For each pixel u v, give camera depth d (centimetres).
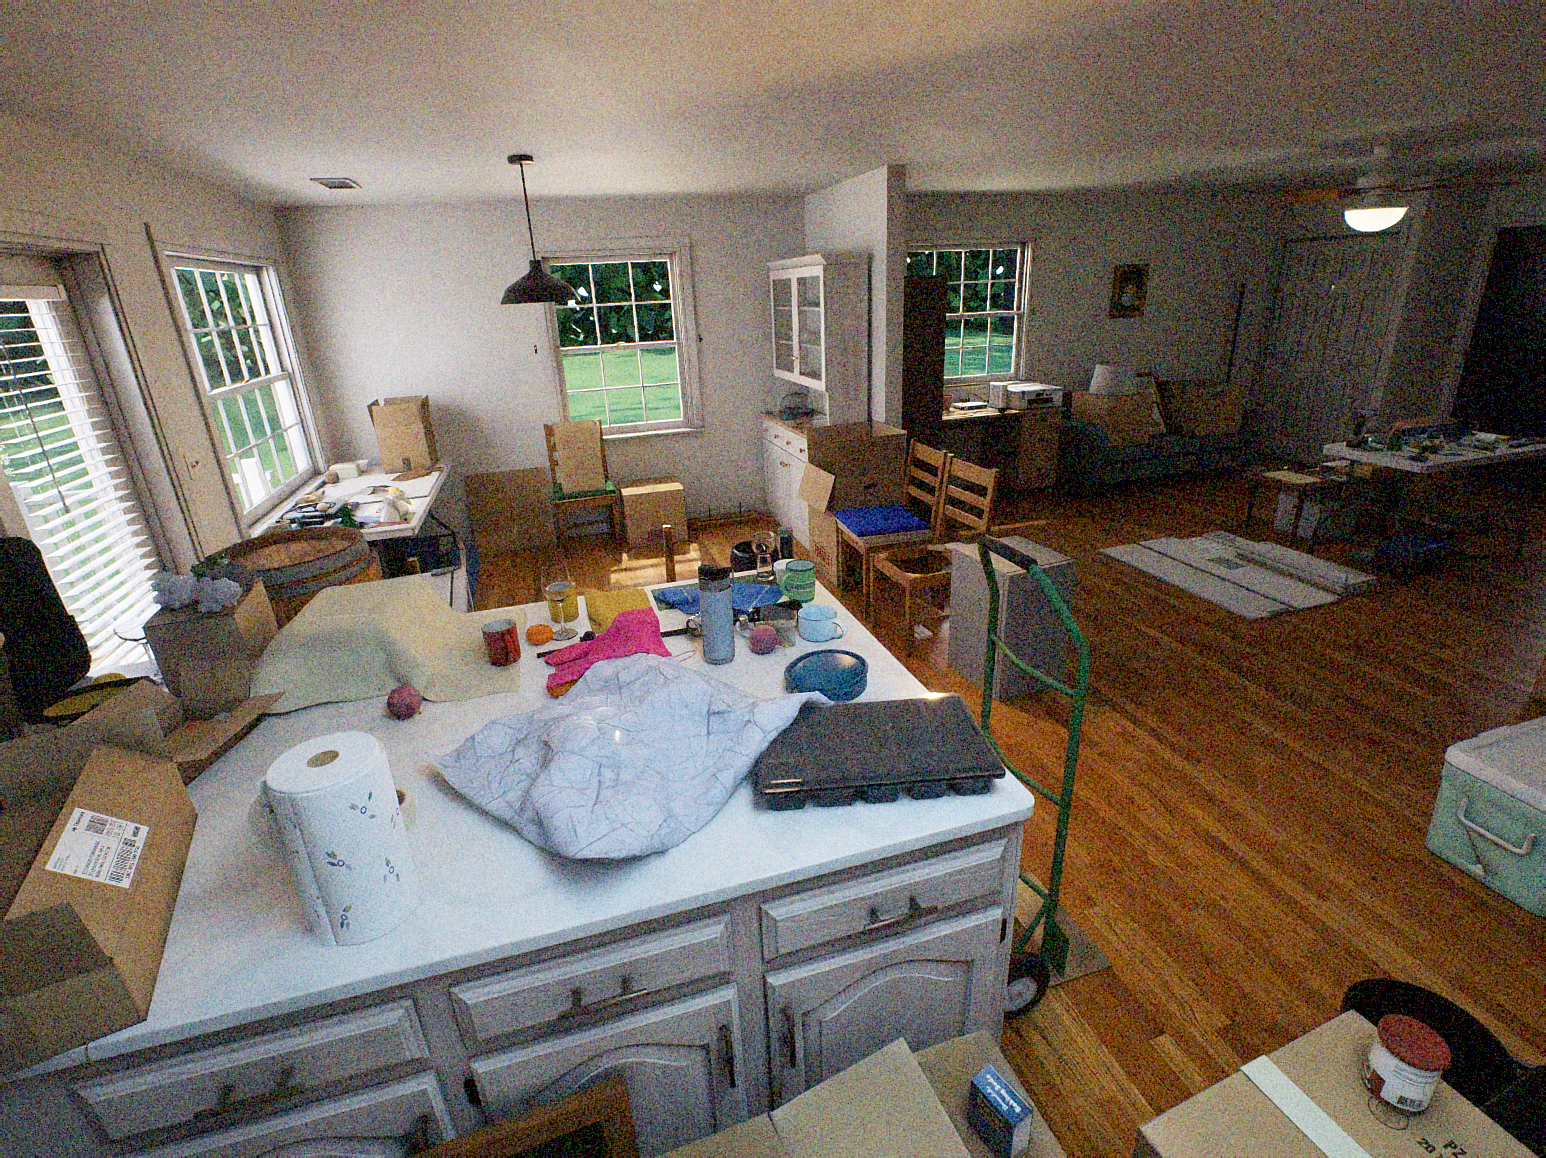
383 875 106.1
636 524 547.2
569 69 217.7
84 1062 93.3
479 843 126.1
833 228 508.0
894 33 199.9
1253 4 186.9
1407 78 265.9
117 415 278.8
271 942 107.7
